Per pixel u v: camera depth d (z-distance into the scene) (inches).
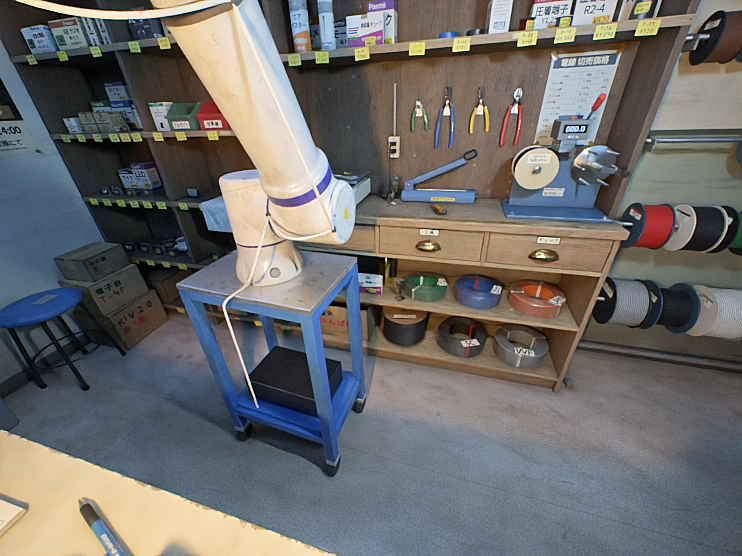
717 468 42.34
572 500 39.60
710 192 44.62
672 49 32.39
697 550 34.81
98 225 69.38
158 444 48.48
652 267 51.76
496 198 53.17
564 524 37.40
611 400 52.48
